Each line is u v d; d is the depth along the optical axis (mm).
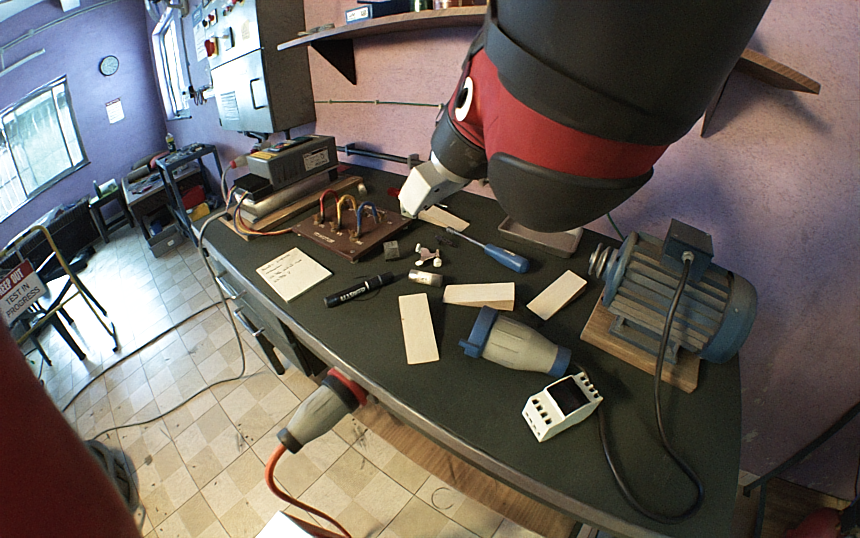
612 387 382
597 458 305
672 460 278
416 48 744
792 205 359
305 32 775
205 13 910
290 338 655
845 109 174
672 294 354
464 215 781
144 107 2697
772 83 270
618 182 112
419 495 907
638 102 68
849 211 245
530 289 556
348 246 638
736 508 604
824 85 194
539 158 116
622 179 112
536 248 654
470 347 397
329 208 784
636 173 110
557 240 680
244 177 778
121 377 1172
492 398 388
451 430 355
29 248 1617
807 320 397
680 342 367
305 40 699
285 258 642
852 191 225
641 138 80
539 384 400
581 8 52
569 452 317
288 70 950
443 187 364
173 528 661
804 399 433
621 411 350
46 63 1223
